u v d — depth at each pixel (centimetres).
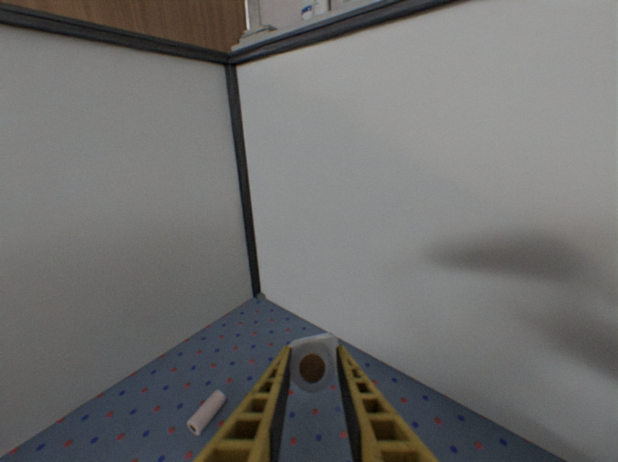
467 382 45.3
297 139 53.3
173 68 50.1
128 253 50.4
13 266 38.7
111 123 44.4
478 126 33.8
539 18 27.8
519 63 29.7
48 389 44.9
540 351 36.8
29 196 38.6
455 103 34.6
